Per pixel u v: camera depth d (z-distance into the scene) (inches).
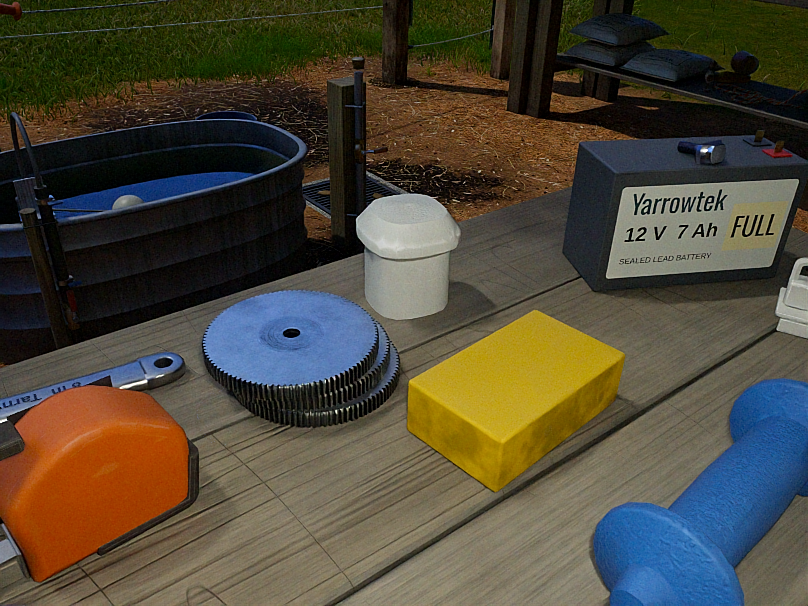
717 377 17.64
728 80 132.66
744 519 11.52
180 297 76.71
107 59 181.06
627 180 19.30
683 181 19.64
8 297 68.74
